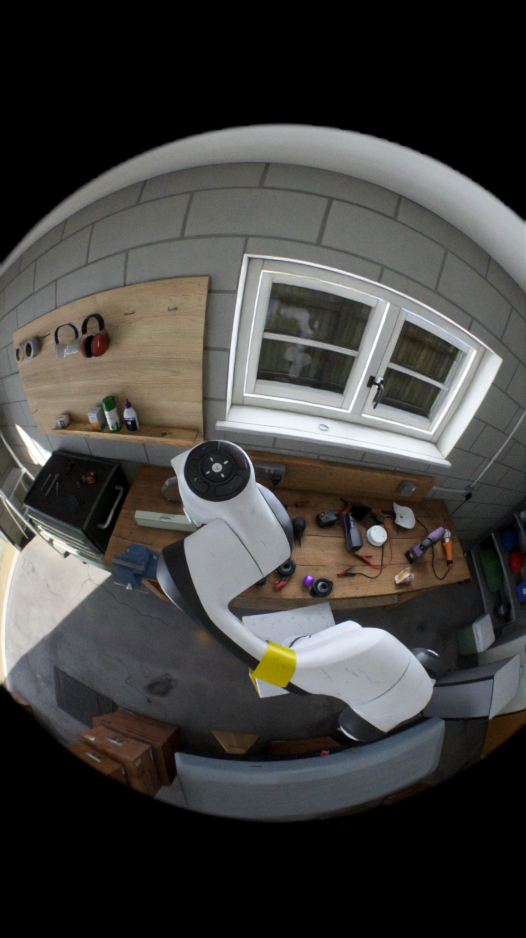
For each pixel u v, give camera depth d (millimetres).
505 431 955
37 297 343
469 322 578
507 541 1660
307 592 912
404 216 312
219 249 479
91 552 940
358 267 522
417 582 993
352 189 263
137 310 588
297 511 1186
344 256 497
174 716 825
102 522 991
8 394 668
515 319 463
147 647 1179
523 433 939
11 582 881
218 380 867
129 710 715
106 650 1025
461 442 1055
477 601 1749
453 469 1216
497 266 307
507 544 1655
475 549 2146
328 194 299
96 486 1010
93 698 628
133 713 695
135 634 1217
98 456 1154
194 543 249
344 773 291
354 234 424
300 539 1065
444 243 349
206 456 238
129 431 926
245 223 407
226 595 240
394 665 179
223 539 252
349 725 192
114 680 867
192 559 234
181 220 356
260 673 186
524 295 333
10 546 1108
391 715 144
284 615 881
